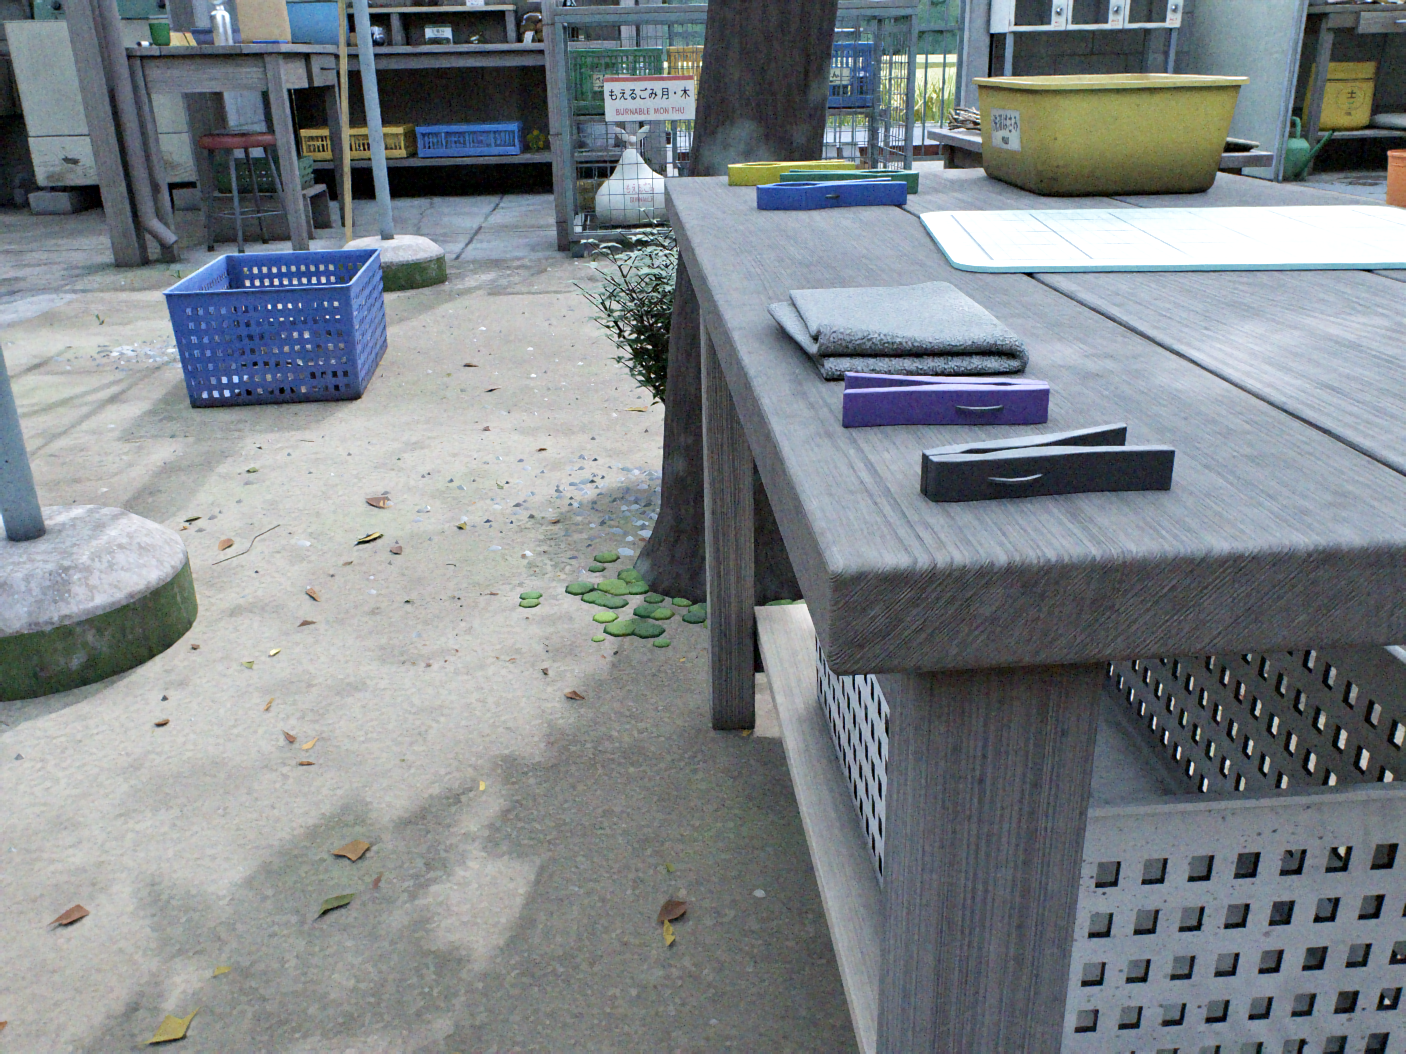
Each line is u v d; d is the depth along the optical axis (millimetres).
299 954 944
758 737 1227
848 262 636
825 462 329
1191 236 670
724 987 900
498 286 3689
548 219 5179
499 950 943
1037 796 311
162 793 1157
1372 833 551
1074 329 474
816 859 852
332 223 5224
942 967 330
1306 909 567
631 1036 857
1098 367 418
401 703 1309
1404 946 649
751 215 829
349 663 1398
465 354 2848
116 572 1389
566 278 3791
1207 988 583
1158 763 940
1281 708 767
